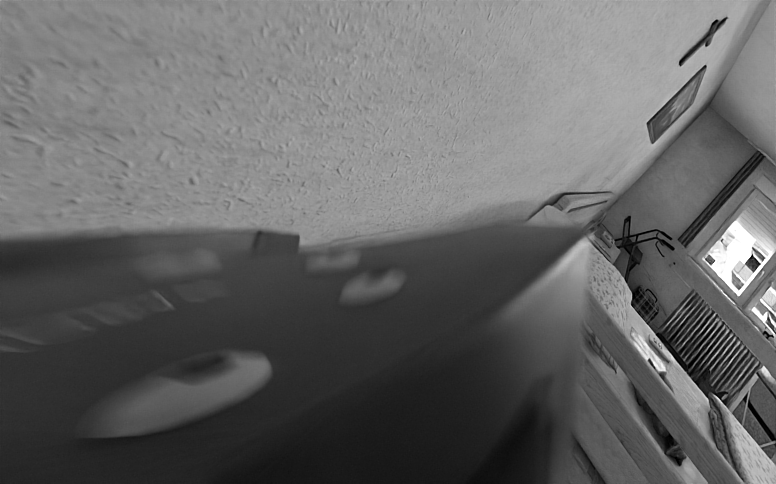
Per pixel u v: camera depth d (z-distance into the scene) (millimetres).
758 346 2594
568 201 998
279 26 182
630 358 851
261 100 202
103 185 174
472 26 286
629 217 2731
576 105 599
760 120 2581
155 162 184
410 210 425
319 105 232
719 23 990
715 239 2887
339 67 224
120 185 179
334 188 299
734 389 2429
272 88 202
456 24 271
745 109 2648
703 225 2813
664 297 2759
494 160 506
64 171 159
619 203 3047
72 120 149
